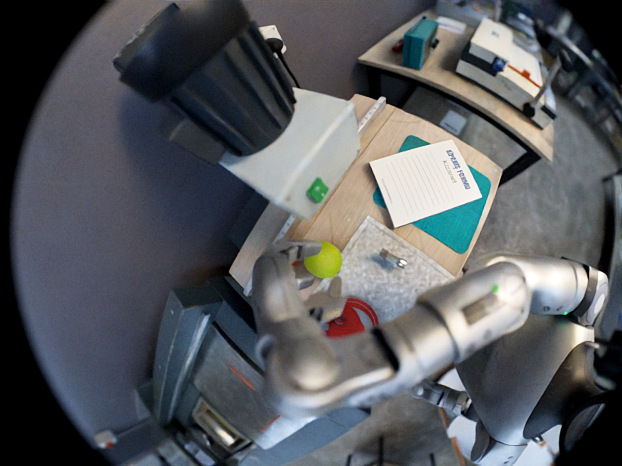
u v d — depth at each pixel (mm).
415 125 373
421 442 840
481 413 133
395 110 390
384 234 351
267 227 414
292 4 207
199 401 410
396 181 347
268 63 115
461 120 974
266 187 172
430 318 111
